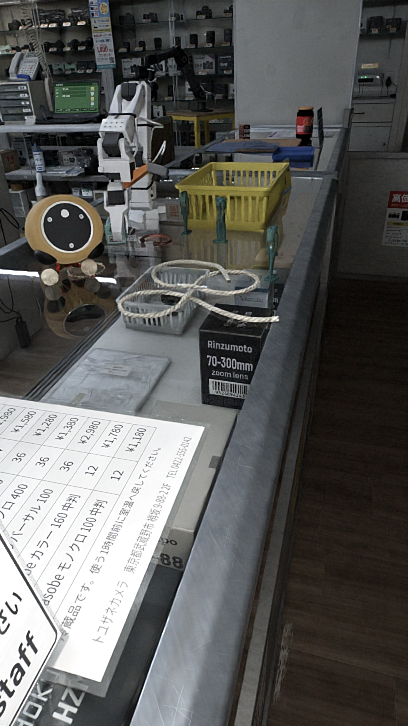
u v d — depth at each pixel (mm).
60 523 330
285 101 2376
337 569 1293
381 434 1758
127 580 291
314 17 2147
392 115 4212
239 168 1097
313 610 1198
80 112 3331
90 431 415
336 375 2104
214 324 893
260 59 2300
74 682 383
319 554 1335
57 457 388
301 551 1346
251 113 2451
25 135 5707
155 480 362
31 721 361
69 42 4808
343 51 2190
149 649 403
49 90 3392
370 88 4510
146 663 394
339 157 1617
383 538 1373
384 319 2548
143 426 418
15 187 3536
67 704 370
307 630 1156
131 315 604
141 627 419
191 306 1278
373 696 1031
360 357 2226
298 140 1993
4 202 2214
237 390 925
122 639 411
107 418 430
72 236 703
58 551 311
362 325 2498
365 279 2767
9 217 2259
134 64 4725
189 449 390
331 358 2228
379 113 4232
